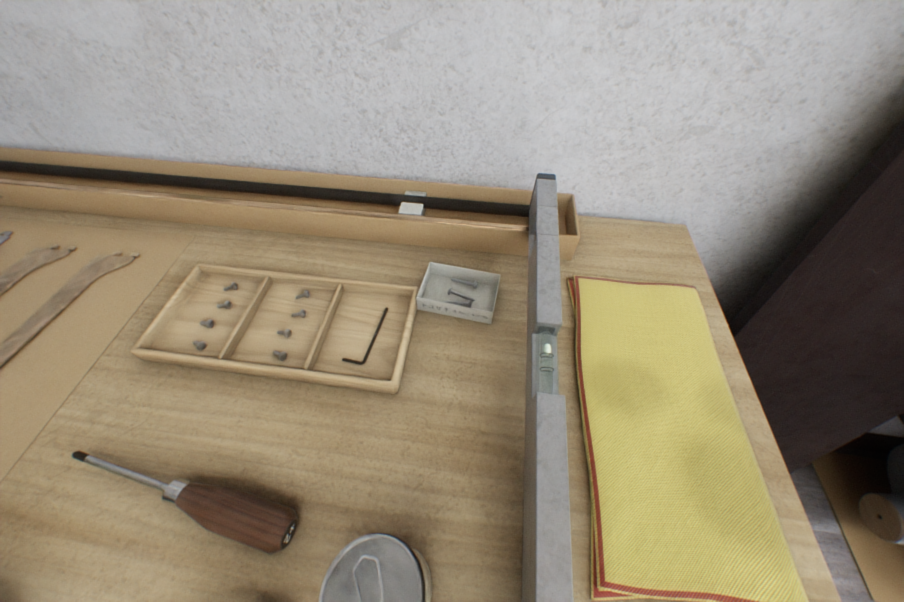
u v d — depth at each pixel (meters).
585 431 0.318
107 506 0.289
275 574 0.262
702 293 0.422
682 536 0.270
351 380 0.335
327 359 0.364
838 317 0.494
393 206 0.516
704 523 0.275
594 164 0.470
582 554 0.269
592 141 0.447
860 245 0.419
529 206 0.476
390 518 0.283
